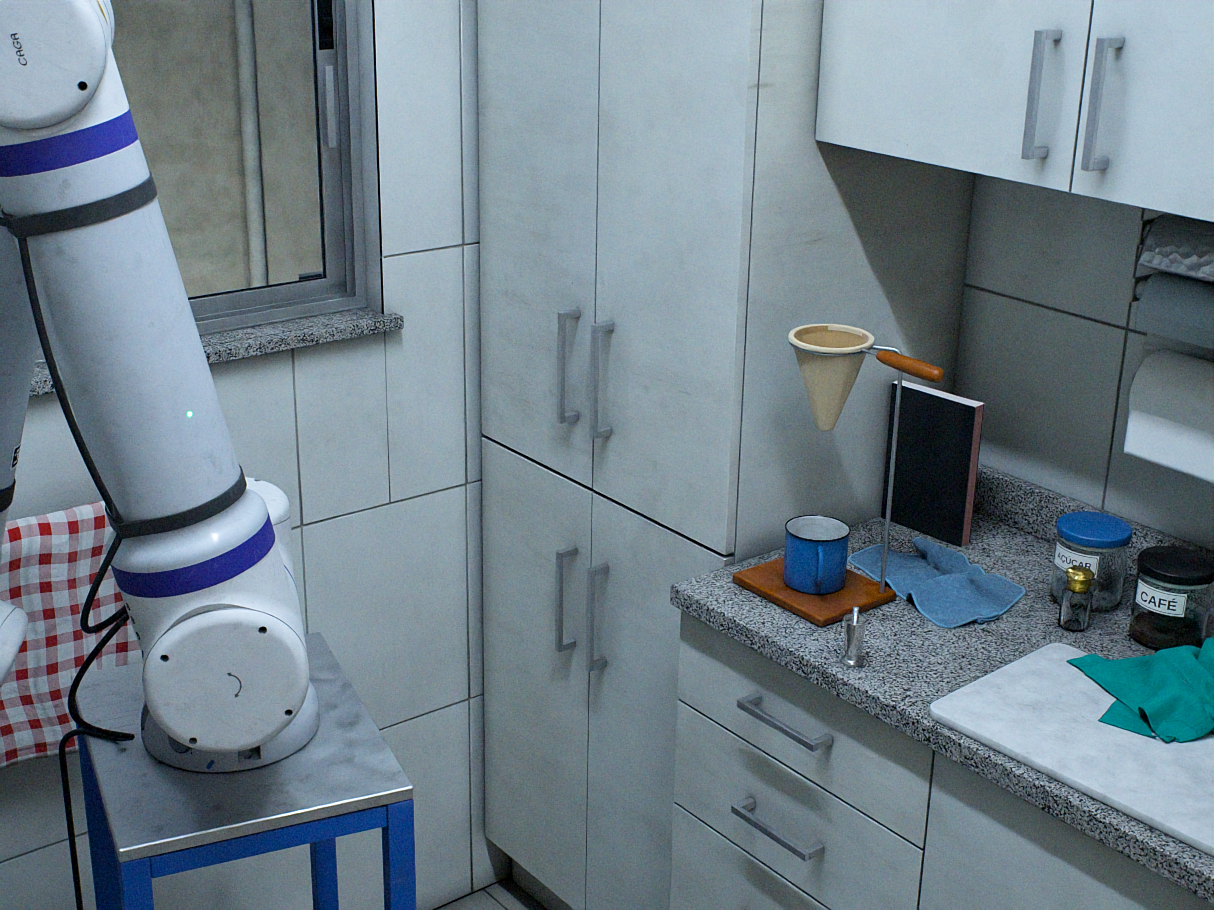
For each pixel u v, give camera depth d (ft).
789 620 6.742
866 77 6.520
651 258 7.215
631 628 7.926
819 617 6.677
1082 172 5.803
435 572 8.794
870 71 6.496
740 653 6.866
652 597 7.735
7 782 7.557
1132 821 5.389
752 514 7.268
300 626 5.294
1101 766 5.641
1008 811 5.828
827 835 6.657
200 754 5.763
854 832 6.519
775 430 7.202
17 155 4.487
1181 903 5.301
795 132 6.747
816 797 6.663
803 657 6.449
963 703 6.041
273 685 5.126
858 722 6.366
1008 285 7.536
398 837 5.781
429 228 8.129
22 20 4.305
